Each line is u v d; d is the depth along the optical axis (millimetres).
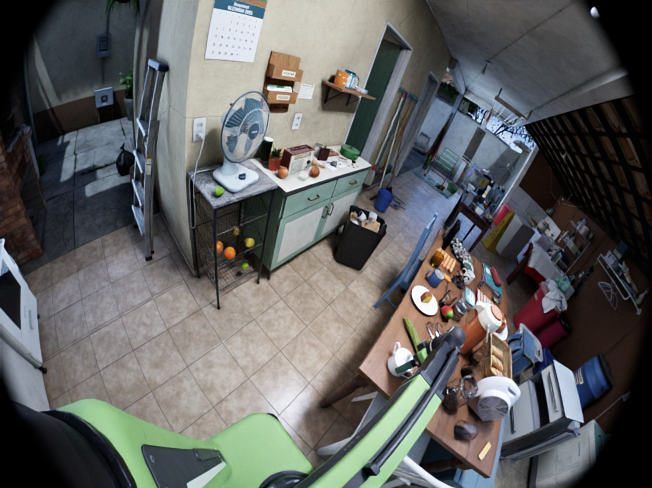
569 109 1312
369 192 3734
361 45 1542
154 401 945
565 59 846
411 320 1043
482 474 526
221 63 903
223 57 886
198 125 1025
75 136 2299
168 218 1773
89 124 2614
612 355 963
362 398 1250
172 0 759
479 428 678
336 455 342
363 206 3322
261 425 417
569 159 2685
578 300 2098
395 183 4486
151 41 1112
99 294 1187
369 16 1367
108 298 1209
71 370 751
